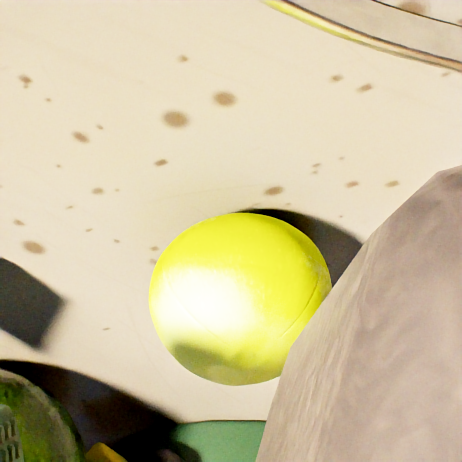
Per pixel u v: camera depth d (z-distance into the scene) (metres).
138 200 0.248
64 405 0.326
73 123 0.231
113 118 0.228
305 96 0.218
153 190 0.245
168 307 0.232
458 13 0.199
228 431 0.320
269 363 0.234
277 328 0.229
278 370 0.237
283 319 0.229
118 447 0.338
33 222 0.258
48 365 0.309
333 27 0.192
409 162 0.230
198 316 0.229
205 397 0.314
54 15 0.208
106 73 0.219
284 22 0.204
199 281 0.228
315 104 0.220
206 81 0.218
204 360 0.233
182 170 0.239
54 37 0.212
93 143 0.235
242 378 0.237
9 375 0.296
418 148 0.227
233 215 0.238
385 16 0.196
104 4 0.205
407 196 0.239
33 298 0.283
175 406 0.320
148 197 0.247
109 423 0.332
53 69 0.219
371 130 0.224
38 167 0.243
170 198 0.247
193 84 0.219
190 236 0.235
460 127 0.221
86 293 0.279
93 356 0.303
